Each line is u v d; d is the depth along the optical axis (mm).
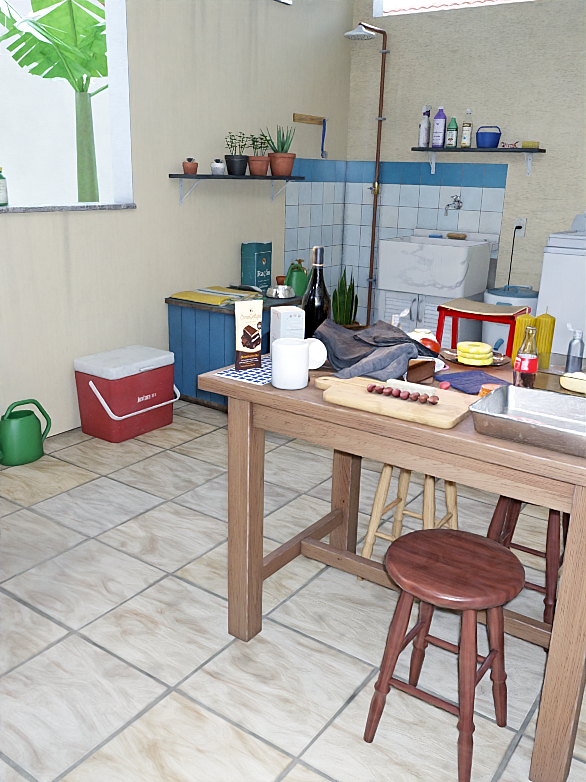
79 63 5398
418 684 1832
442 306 3329
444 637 2019
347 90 4948
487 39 4370
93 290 3470
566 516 2032
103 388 3288
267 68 4211
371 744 1633
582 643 1401
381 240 4485
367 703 1759
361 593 2219
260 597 1980
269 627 2042
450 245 4693
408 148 4821
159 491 2877
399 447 1557
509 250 4588
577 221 4220
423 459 1530
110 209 3430
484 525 2673
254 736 1651
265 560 2027
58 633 1987
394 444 1563
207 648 1945
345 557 2061
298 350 1645
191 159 3683
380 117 4837
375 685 1601
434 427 1453
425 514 2115
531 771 1535
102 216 3429
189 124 3782
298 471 3106
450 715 1728
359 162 5051
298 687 1807
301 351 1650
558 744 1482
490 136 4344
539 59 4227
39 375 3307
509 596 1425
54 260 3254
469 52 4449
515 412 1553
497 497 2911
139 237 3647
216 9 3782
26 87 5984
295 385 1669
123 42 3368
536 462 1319
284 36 4282
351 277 5156
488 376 1819
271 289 3909
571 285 3810
